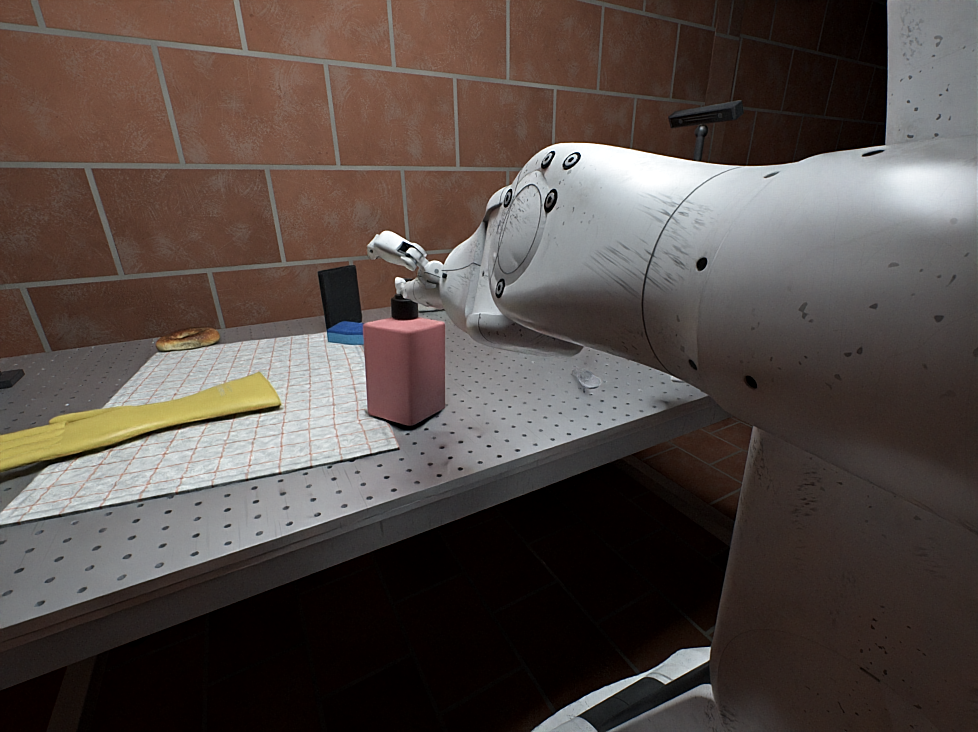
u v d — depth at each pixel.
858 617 0.186
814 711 0.211
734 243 0.114
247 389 0.648
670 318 0.135
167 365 0.799
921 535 0.161
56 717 0.746
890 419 0.083
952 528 0.153
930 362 0.075
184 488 0.471
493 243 0.237
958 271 0.073
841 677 0.197
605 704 0.548
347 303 1.005
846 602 0.189
